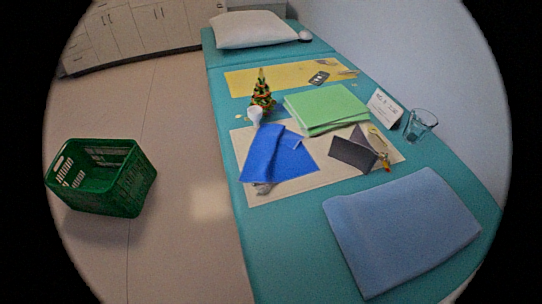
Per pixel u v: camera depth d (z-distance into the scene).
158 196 1.205
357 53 0.967
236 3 1.300
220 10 1.760
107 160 1.249
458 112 0.575
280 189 0.484
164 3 2.068
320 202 0.465
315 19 1.246
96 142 1.117
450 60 0.556
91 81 2.173
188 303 0.841
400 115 0.609
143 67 2.348
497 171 0.481
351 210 0.419
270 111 0.670
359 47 0.942
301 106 0.644
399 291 0.339
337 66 0.911
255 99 0.617
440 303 0.305
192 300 0.851
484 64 0.455
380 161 0.545
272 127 0.623
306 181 0.500
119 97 1.921
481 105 0.498
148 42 2.300
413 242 0.380
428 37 0.604
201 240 1.041
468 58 0.499
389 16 0.727
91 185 1.218
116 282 0.866
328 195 0.477
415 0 0.601
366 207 0.433
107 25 1.986
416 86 0.704
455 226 0.397
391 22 0.728
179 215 1.130
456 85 0.560
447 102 0.604
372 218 0.418
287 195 0.474
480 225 0.397
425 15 0.587
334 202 0.432
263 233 0.416
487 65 0.447
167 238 1.039
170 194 1.218
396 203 0.439
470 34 0.466
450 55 0.551
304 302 0.333
